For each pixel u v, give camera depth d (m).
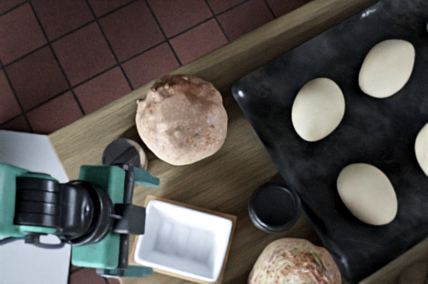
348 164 1.005
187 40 1.991
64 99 1.930
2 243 0.640
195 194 0.987
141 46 1.979
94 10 1.999
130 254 0.961
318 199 0.990
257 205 0.883
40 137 1.886
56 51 1.963
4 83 1.931
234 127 1.013
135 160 0.956
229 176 0.995
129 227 0.742
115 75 1.954
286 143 1.007
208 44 1.991
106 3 2.006
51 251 1.811
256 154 1.005
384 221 0.952
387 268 0.974
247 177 0.996
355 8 1.069
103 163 0.955
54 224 0.651
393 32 1.059
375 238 0.980
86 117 1.005
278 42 1.049
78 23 1.987
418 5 1.073
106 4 2.005
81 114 1.922
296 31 1.055
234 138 1.009
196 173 0.994
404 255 0.980
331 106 0.981
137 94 1.018
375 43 1.053
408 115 1.027
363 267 0.964
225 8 2.021
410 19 1.066
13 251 1.805
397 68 0.998
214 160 1.000
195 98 0.913
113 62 1.963
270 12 2.025
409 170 1.007
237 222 0.980
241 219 0.981
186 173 0.993
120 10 2.003
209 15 2.013
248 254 0.970
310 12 1.064
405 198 0.996
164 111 0.909
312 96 0.981
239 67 1.036
